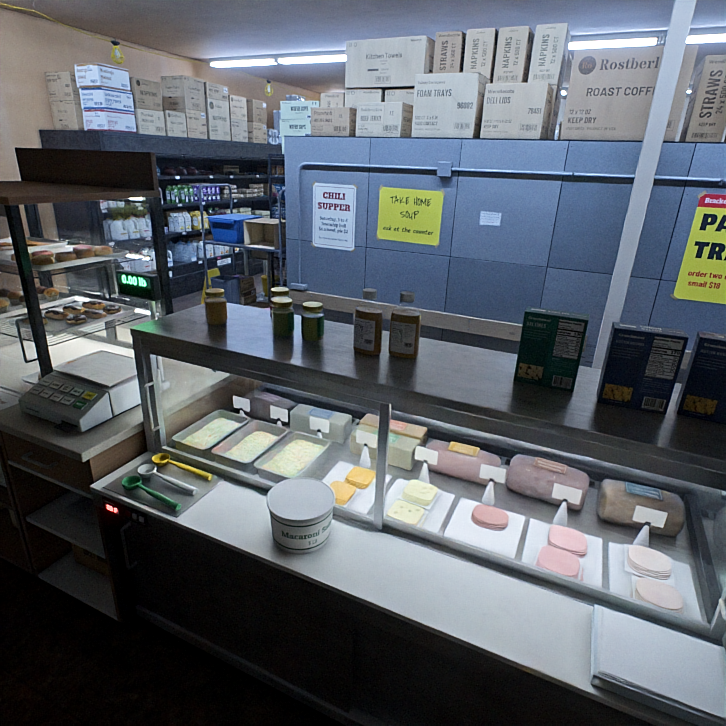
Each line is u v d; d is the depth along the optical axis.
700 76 3.591
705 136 3.660
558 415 1.217
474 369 1.474
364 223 4.421
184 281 6.909
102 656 1.957
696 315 3.560
